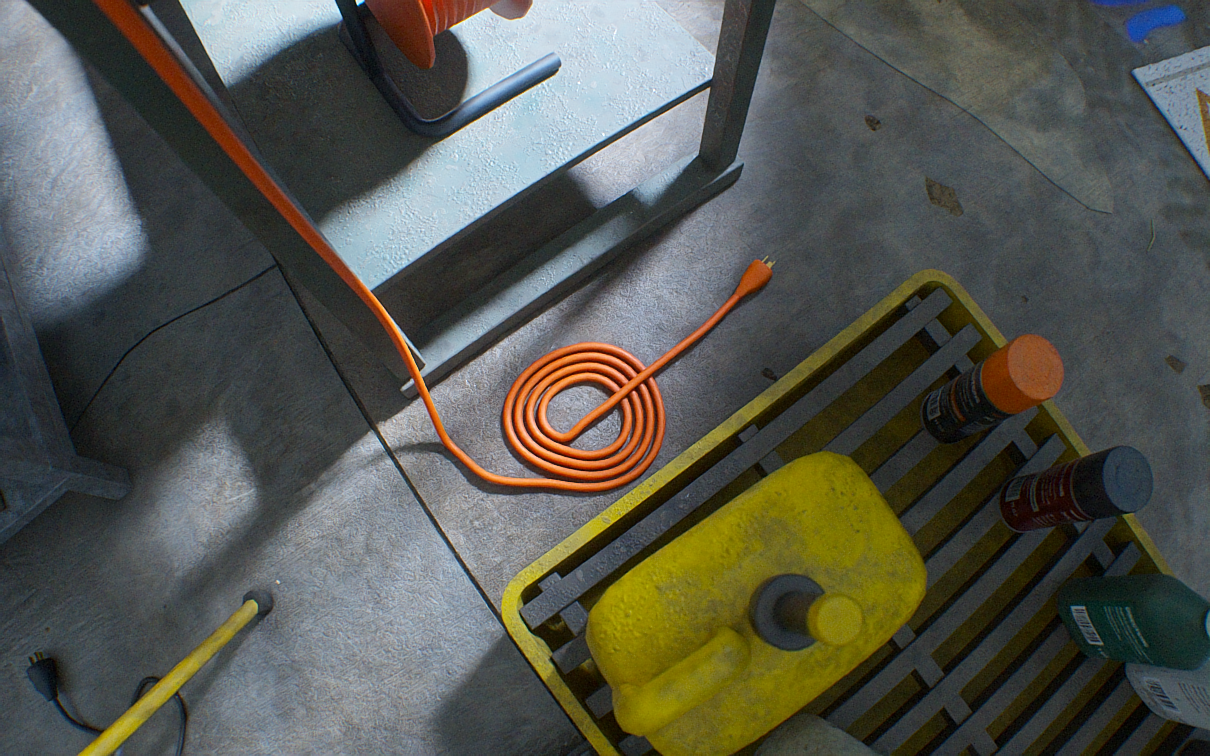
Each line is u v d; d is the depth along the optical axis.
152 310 0.951
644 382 0.920
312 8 0.850
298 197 0.762
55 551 0.849
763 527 0.514
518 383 0.908
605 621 0.512
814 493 0.526
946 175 1.012
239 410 0.909
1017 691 0.675
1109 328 0.945
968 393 0.644
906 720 0.670
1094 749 0.769
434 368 0.885
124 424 0.902
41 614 0.823
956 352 0.781
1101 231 0.992
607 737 0.671
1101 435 0.900
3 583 0.834
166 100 0.335
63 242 0.989
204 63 1.086
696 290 0.955
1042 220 0.994
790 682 0.482
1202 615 0.499
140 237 0.987
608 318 0.944
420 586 0.849
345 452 0.894
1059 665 0.802
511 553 0.861
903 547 0.523
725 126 0.853
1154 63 1.090
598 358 0.919
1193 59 1.096
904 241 0.979
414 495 0.885
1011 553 0.717
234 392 0.916
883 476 0.742
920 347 0.916
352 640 0.828
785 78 1.058
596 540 0.749
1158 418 0.906
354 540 0.863
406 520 0.871
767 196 0.996
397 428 0.903
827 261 0.968
